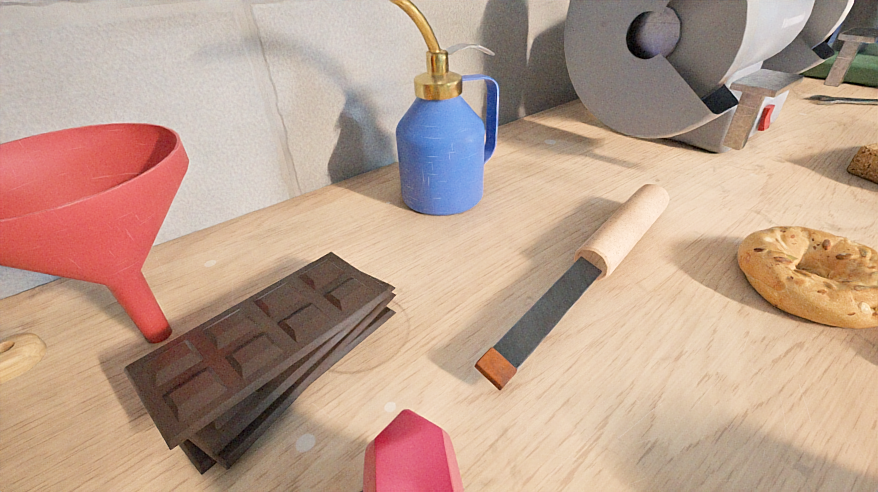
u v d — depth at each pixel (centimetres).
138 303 24.4
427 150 33.7
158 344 26.3
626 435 20.6
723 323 26.3
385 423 21.5
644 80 39.6
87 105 28.8
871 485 18.5
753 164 44.0
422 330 26.6
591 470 19.3
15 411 22.7
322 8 35.5
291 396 21.8
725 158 45.3
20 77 26.2
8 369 20.7
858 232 33.7
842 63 50.2
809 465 19.2
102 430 21.7
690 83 37.9
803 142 48.1
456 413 21.9
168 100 31.6
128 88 29.8
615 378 23.3
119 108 30.0
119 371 24.7
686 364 23.9
